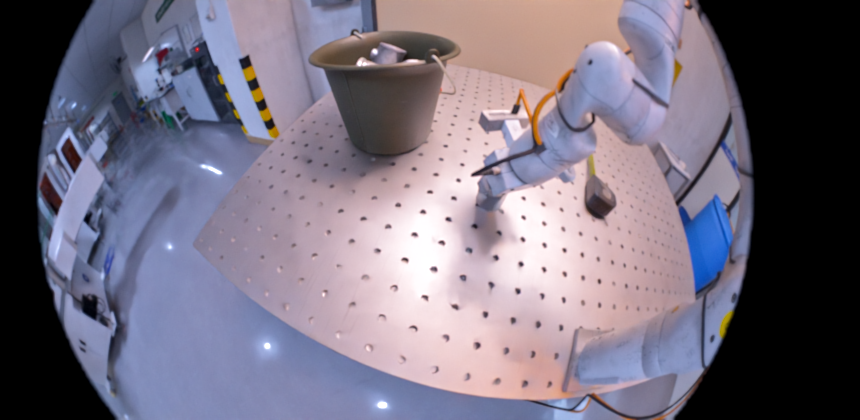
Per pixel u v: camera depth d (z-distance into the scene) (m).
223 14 0.856
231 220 0.417
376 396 0.739
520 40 0.696
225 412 0.534
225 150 1.949
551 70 0.727
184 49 1.882
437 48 0.449
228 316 0.944
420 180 0.467
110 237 1.173
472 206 0.420
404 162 0.502
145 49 1.873
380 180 0.471
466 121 0.603
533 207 0.410
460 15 0.717
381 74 0.331
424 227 0.397
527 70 0.785
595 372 0.151
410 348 0.270
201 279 1.071
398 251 0.370
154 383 0.422
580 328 0.236
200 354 0.743
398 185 0.460
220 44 1.078
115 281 0.840
